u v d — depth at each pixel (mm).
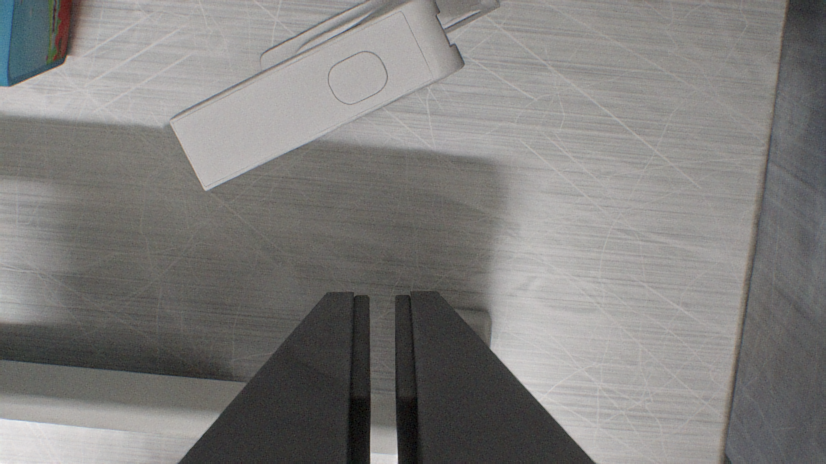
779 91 642
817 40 590
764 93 465
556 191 472
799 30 617
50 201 471
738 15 460
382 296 479
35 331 480
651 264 477
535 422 141
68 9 450
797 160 606
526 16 459
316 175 470
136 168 468
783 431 593
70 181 469
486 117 466
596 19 459
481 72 463
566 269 477
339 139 467
